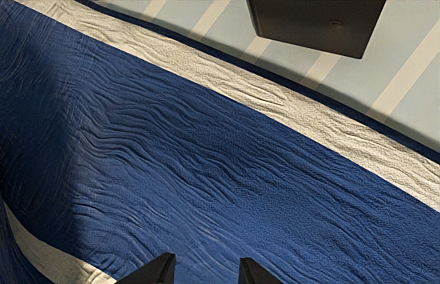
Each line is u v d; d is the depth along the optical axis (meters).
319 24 0.199
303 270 0.197
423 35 0.216
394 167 0.199
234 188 0.203
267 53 0.242
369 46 0.223
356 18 0.180
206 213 0.204
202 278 0.215
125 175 0.225
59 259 0.236
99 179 0.234
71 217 0.243
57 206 0.253
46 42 0.292
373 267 0.188
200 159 0.214
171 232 0.220
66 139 0.268
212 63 0.245
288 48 0.238
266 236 0.197
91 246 0.233
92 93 0.269
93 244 0.233
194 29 0.261
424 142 0.202
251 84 0.234
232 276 0.207
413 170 0.196
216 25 0.257
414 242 0.187
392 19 0.223
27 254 0.235
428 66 0.211
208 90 0.241
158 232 0.223
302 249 0.197
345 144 0.209
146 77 0.257
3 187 0.272
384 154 0.202
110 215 0.229
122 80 0.262
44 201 0.260
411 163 0.197
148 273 0.098
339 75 0.225
